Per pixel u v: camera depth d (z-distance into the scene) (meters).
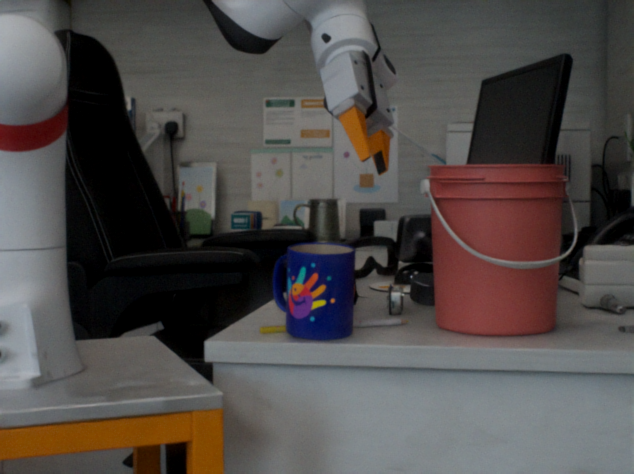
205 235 2.918
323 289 1.117
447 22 2.859
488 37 2.841
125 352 1.219
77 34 2.141
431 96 2.878
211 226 2.917
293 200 2.865
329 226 2.630
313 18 1.315
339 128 2.929
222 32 1.323
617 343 1.097
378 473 1.119
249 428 1.142
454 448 1.103
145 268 1.758
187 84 3.002
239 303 2.952
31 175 1.041
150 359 1.172
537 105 1.858
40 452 0.931
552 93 1.789
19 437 0.924
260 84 2.963
